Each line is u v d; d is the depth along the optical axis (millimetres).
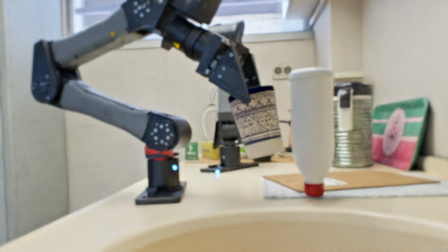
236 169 1009
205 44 618
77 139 1934
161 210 549
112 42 686
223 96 1026
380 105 1183
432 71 856
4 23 1475
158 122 641
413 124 926
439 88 826
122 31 668
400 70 1048
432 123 865
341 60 1417
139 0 645
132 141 1906
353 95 970
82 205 1939
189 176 921
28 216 1586
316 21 1735
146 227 459
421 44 909
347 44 1414
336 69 1420
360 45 1409
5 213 1493
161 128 640
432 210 494
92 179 1931
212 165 999
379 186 654
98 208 580
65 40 706
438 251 424
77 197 1941
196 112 1870
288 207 542
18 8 1564
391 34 1109
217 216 518
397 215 477
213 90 1859
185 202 601
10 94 1496
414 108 943
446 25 787
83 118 1928
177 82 1876
